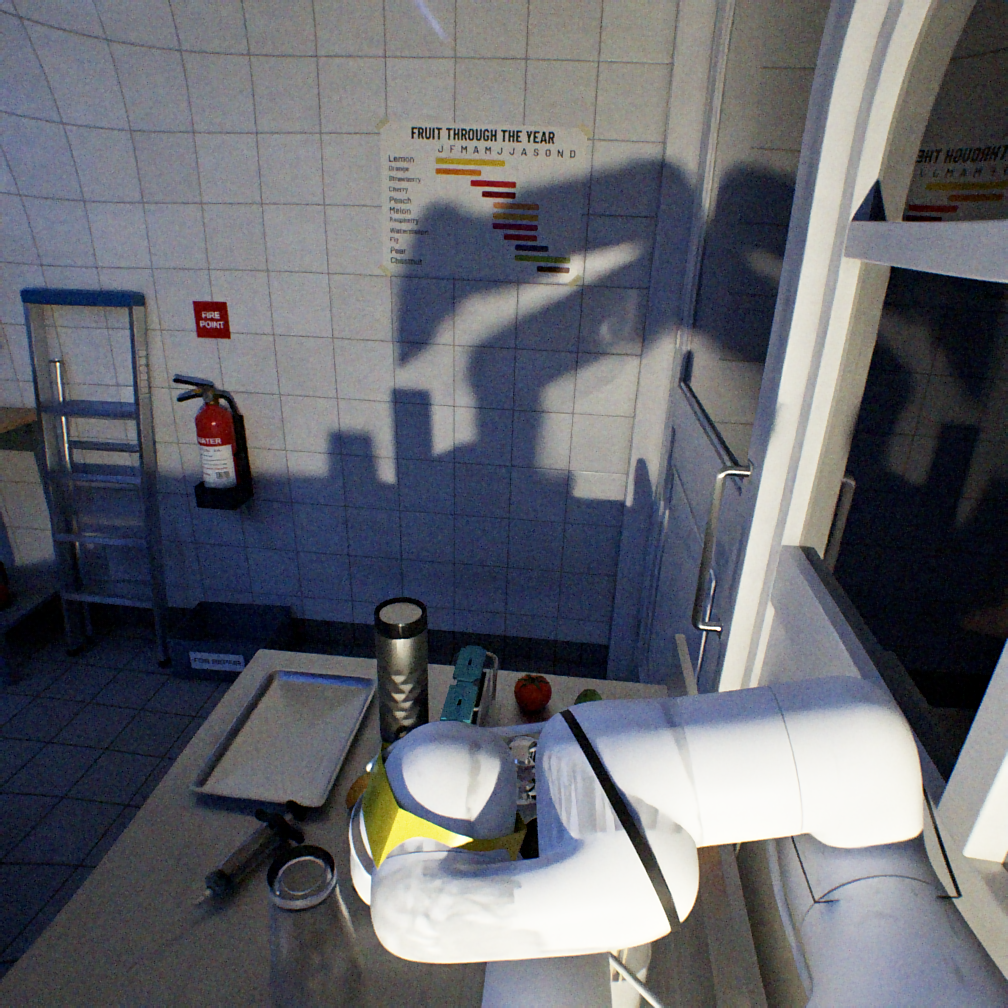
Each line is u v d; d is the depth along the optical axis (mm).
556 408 2231
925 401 2106
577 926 312
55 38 1942
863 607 2419
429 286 2113
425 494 2404
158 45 1911
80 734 2162
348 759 920
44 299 2170
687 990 649
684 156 1830
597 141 1905
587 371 2172
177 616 2726
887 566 2346
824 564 959
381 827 362
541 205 1988
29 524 2624
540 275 2068
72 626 2505
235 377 2295
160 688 2400
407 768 368
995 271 524
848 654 757
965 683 844
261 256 2124
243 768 894
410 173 1986
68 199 2105
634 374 2162
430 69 1869
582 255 2034
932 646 2457
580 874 316
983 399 2084
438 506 2419
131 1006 624
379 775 394
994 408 2092
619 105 1862
